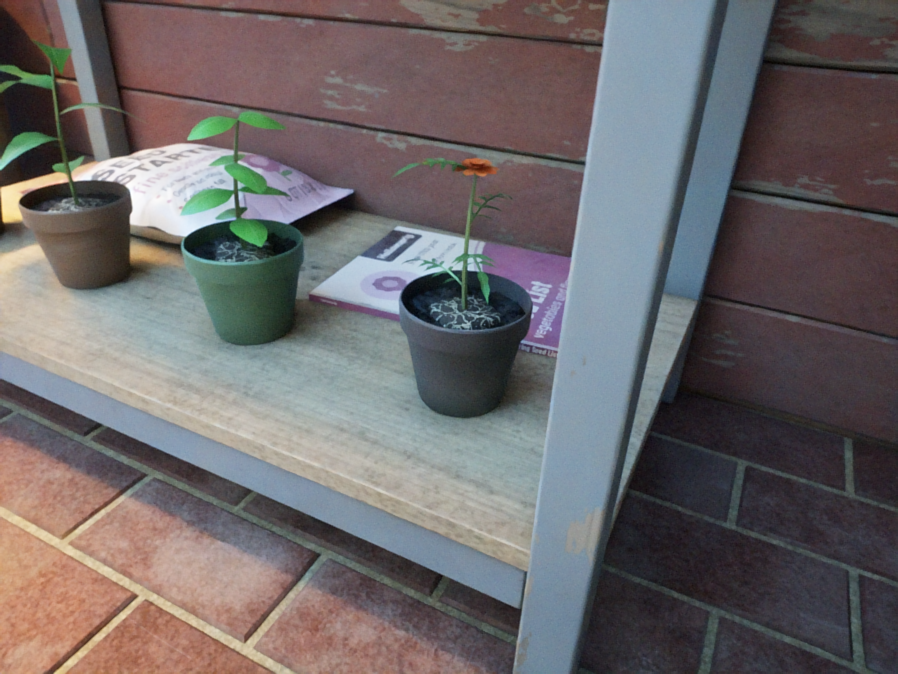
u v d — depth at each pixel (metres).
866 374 0.710
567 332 0.324
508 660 0.497
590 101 0.717
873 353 0.697
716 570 0.576
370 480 0.455
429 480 0.457
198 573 0.555
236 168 0.536
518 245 0.833
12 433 0.701
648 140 0.267
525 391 0.553
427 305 0.519
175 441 0.546
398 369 0.575
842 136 0.624
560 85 0.724
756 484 0.674
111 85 1.017
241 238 0.582
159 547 0.577
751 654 0.507
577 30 0.691
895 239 0.642
